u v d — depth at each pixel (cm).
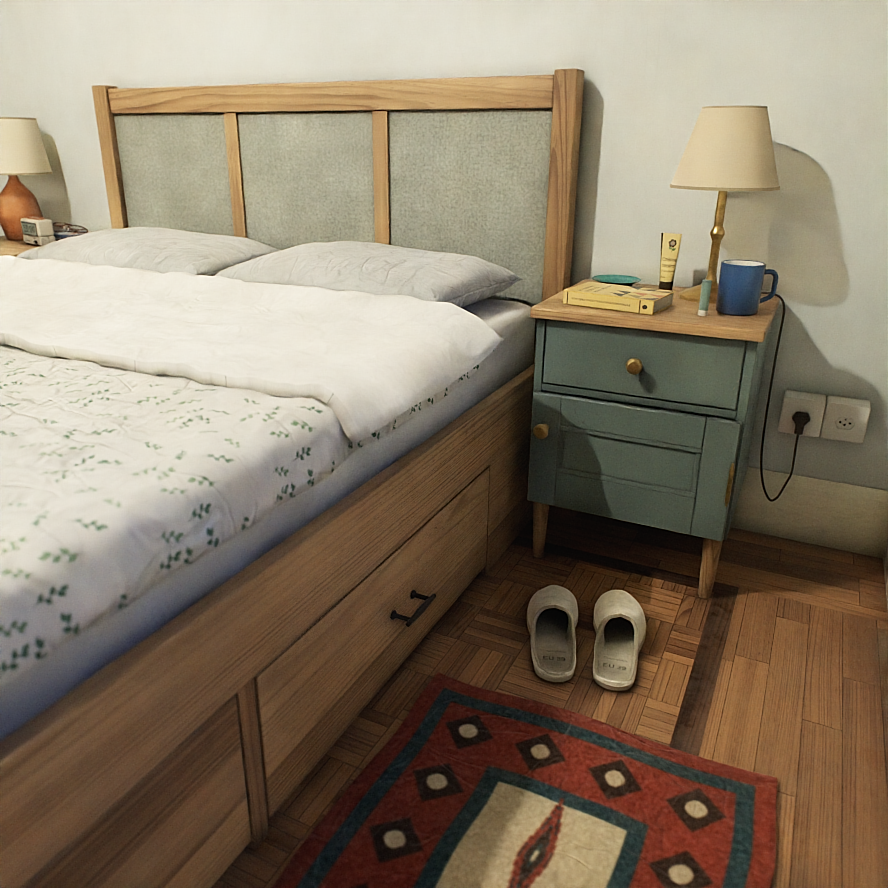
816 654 142.4
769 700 130.6
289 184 210.5
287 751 105.2
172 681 81.3
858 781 114.1
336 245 183.6
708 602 158.3
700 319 143.3
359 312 145.8
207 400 105.4
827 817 107.9
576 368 154.4
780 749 120.0
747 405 142.0
